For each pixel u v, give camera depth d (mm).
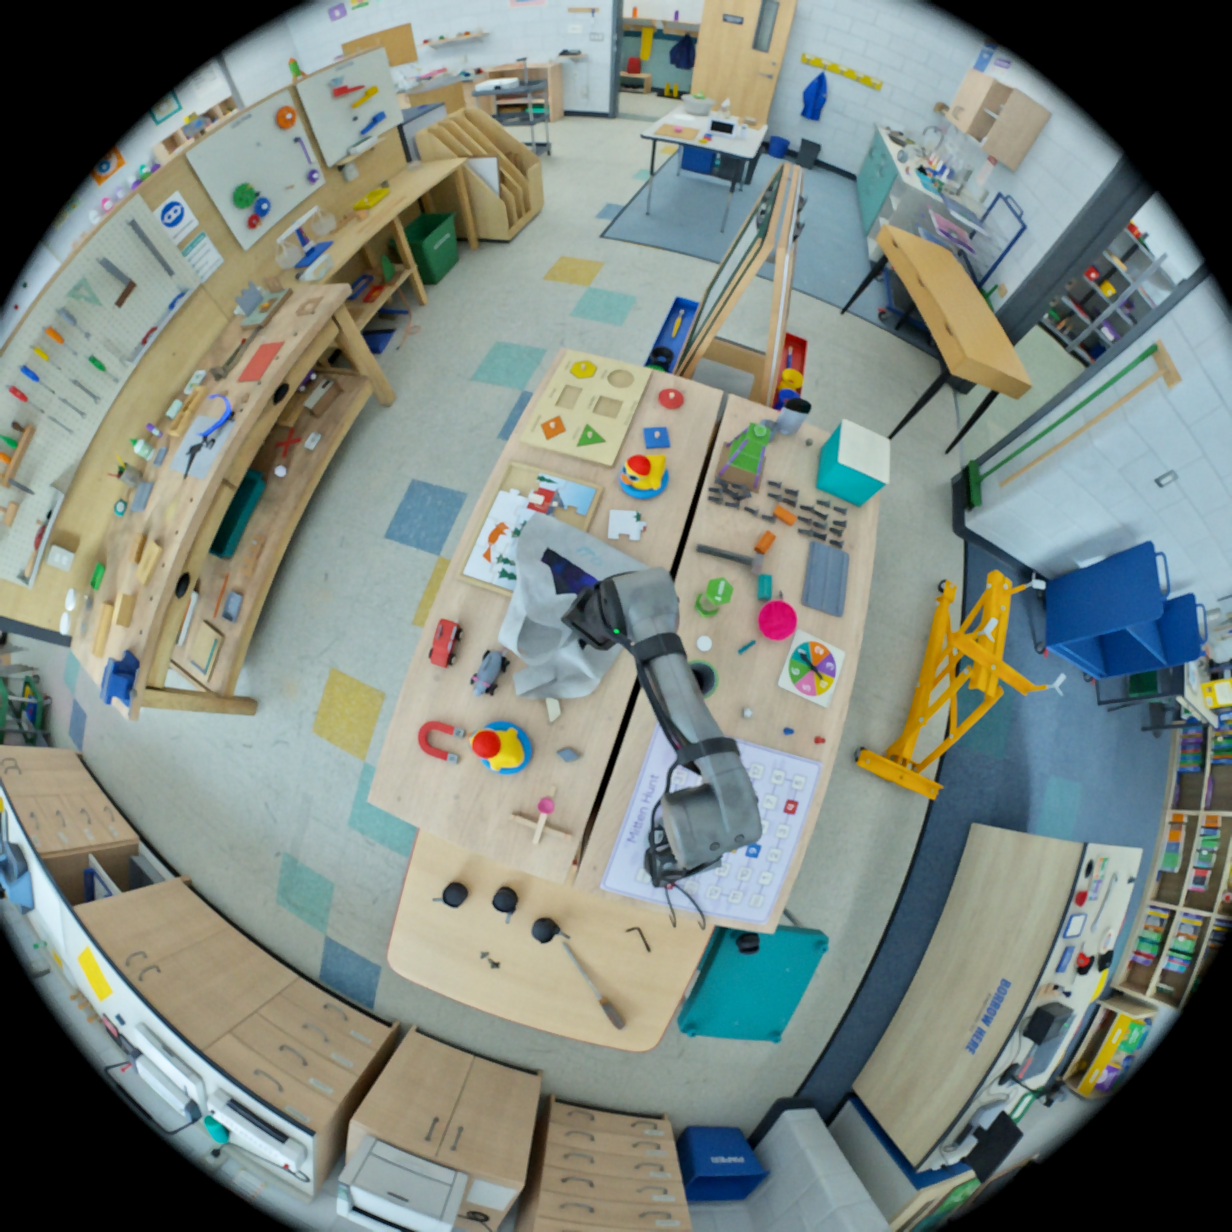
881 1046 1257
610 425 899
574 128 2910
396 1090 869
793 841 738
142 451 987
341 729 1603
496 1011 866
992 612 1310
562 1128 1025
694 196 2506
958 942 1255
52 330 385
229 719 1574
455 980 883
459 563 834
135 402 914
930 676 1541
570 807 746
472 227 2075
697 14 2003
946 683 1728
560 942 927
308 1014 1045
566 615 655
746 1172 848
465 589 823
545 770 759
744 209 2492
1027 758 1652
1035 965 807
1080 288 2015
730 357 1592
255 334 1160
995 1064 657
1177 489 745
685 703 350
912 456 1989
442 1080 1019
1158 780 1601
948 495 1950
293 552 1758
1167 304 410
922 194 1579
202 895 1349
